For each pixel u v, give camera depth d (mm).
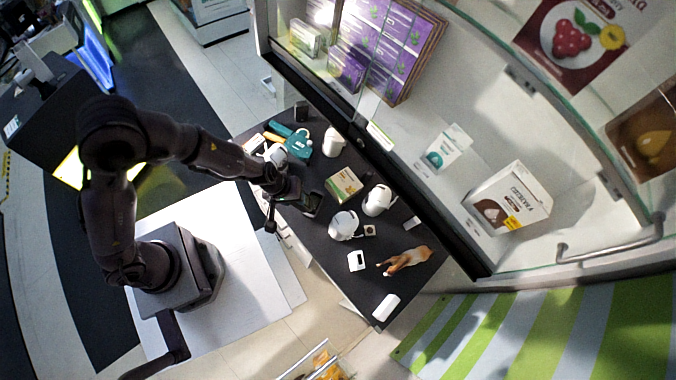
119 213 225
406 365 743
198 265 536
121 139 164
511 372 388
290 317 1391
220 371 1165
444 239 454
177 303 432
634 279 273
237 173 353
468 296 851
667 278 200
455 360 581
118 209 221
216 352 1212
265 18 519
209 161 291
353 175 802
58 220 1286
